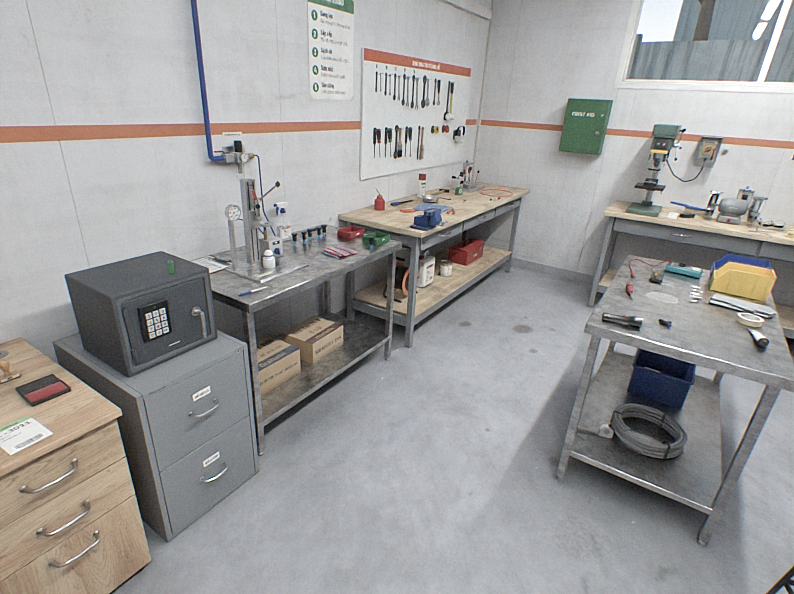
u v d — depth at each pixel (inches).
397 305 134.39
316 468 86.98
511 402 109.25
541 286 180.66
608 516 79.95
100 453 56.13
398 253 161.49
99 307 61.78
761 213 146.12
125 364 63.08
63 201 70.70
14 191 65.25
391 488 83.39
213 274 85.68
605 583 68.62
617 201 165.72
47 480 51.61
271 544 71.90
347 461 89.04
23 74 62.71
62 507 53.89
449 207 141.57
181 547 70.70
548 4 160.85
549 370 123.34
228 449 77.07
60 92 66.75
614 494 84.60
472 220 144.98
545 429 100.70
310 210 117.81
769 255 130.71
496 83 179.06
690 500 74.13
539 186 182.24
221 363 70.81
